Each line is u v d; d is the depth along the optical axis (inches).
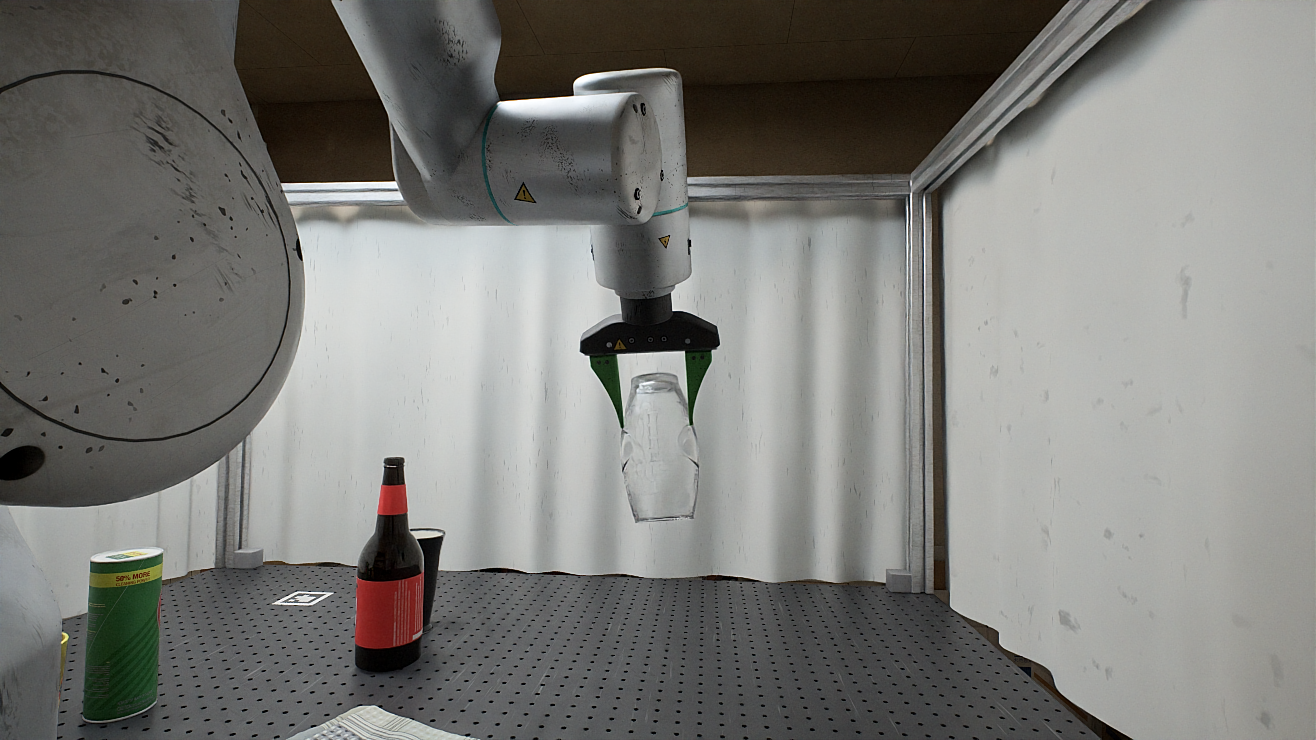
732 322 52.30
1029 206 36.25
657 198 21.01
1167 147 25.25
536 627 39.84
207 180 6.71
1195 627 23.43
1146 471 26.87
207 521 52.19
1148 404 26.74
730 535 51.95
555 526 52.80
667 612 42.90
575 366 53.20
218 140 6.84
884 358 51.18
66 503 5.68
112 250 5.76
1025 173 36.58
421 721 28.25
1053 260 33.35
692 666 34.36
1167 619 25.65
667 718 28.78
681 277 24.32
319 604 43.66
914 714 29.61
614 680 32.56
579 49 94.01
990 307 41.31
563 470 52.98
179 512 49.79
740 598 46.08
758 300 52.20
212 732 27.20
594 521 51.76
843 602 45.46
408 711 29.13
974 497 42.32
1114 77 28.56
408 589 33.69
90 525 41.87
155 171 6.15
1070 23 27.49
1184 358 24.14
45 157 5.23
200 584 47.84
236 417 7.10
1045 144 34.60
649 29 88.66
